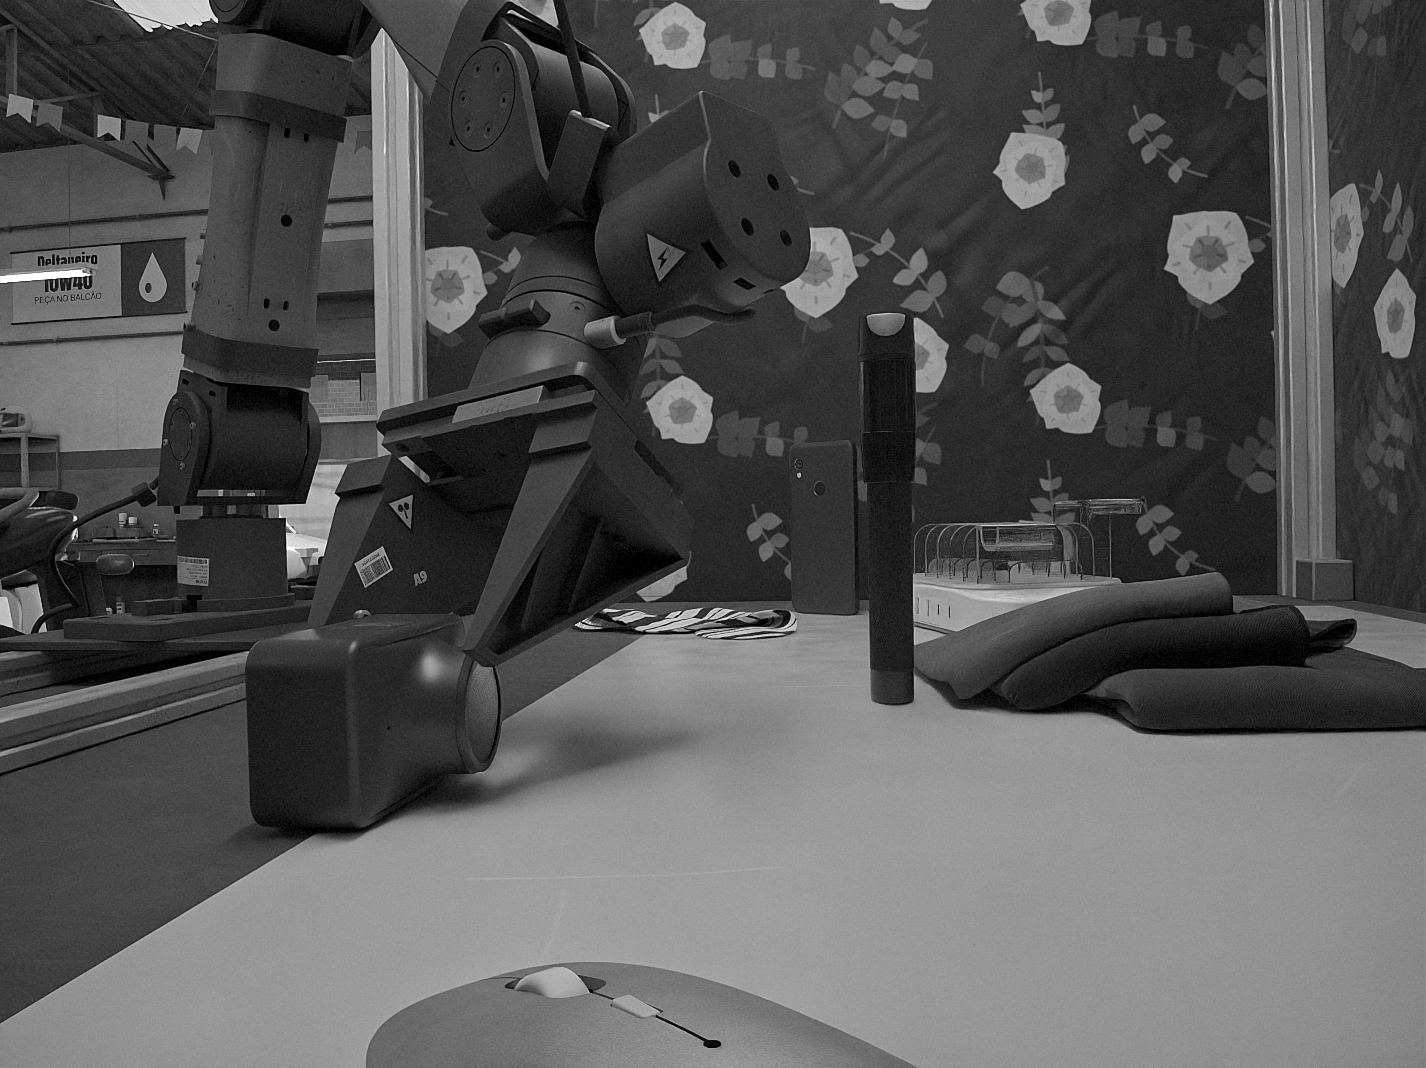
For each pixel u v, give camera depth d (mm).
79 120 9050
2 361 9465
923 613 813
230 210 610
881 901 246
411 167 1111
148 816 330
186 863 284
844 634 790
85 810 338
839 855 281
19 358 9437
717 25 1106
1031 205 1073
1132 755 385
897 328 496
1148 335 1063
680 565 400
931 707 490
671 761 393
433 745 327
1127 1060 171
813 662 645
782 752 404
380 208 1110
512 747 422
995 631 484
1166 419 1062
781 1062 127
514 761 397
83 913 247
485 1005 155
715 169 389
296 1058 177
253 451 645
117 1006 196
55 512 2465
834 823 310
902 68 1085
